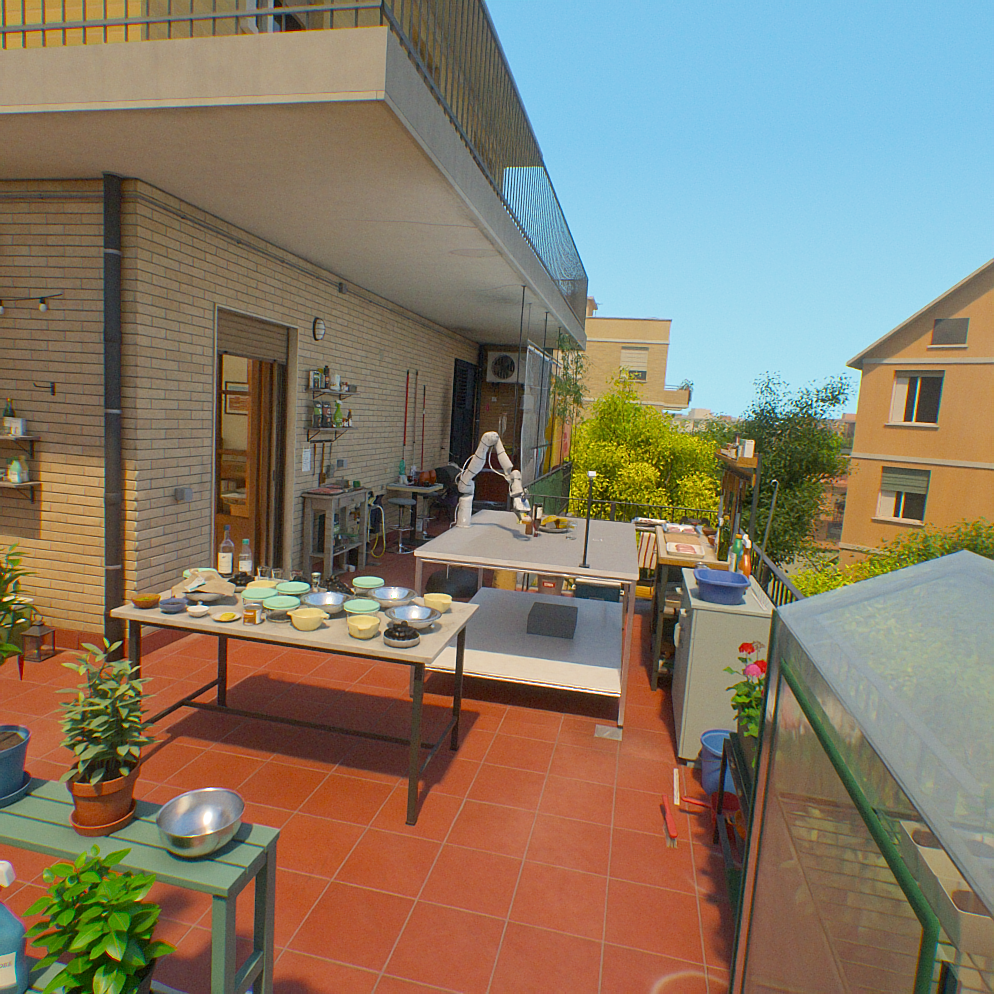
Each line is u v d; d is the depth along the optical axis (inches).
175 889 92.56
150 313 165.34
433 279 255.78
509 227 203.32
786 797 39.95
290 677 166.07
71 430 168.43
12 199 165.43
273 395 238.45
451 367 421.54
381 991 78.55
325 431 261.98
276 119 119.36
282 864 98.95
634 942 88.49
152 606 120.21
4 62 121.50
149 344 165.90
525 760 133.47
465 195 155.38
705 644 131.37
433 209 166.68
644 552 232.62
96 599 171.96
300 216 180.87
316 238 203.93
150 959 49.38
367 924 88.57
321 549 254.09
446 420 421.15
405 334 337.65
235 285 197.66
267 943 57.99
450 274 244.36
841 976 26.28
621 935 89.55
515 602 213.69
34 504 173.15
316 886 94.91
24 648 165.44
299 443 242.91
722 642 130.62
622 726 150.02
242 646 184.67
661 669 172.07
